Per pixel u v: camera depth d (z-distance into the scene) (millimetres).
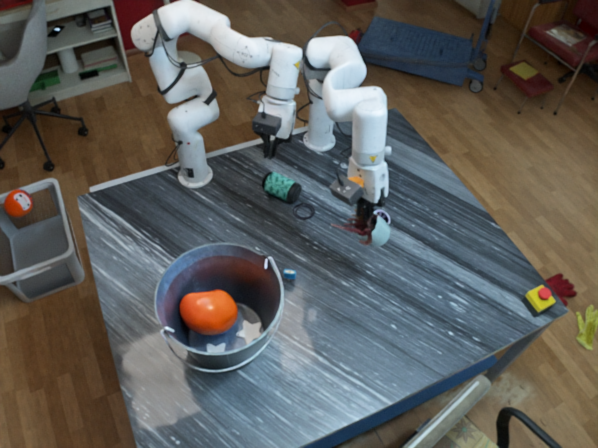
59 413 1916
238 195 1703
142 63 3495
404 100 3316
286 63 1184
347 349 1360
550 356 2160
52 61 3271
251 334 1362
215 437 1194
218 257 1302
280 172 1780
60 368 2039
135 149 2911
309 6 4130
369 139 1043
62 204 2271
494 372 1877
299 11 4063
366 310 1439
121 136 2982
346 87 1199
